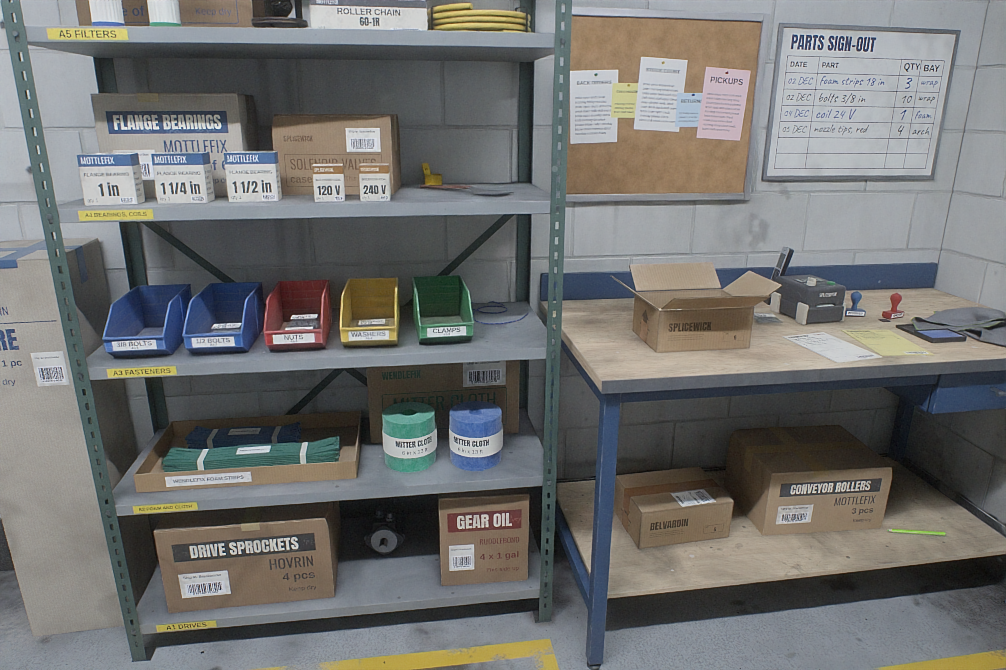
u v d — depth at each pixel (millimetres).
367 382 1997
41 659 1863
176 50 1600
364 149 1715
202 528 1817
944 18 2126
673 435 2450
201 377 2123
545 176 2092
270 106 1914
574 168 2083
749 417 2474
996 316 1917
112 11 1425
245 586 1893
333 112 1944
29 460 1790
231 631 1980
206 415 2162
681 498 2050
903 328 1906
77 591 1929
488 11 1551
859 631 1987
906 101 2182
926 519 2168
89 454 1664
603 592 1772
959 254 2301
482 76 1976
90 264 1868
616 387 1556
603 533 1714
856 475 2051
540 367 2285
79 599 1938
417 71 1944
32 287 1663
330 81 1918
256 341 1796
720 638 1964
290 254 2049
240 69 1874
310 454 1894
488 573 2006
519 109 2009
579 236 2167
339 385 2203
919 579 2211
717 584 1879
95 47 1511
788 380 1620
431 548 2177
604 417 1613
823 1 2054
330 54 1727
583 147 2068
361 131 1702
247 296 1906
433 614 2057
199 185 1574
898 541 2055
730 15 2004
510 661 1880
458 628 2001
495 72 1978
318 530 1877
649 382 1565
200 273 2026
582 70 1998
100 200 1546
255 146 1852
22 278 1653
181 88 1866
